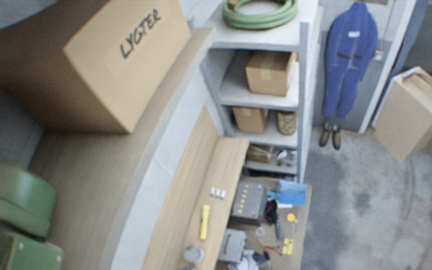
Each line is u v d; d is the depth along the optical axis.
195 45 0.426
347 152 2.864
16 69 0.192
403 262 2.360
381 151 2.868
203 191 1.169
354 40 1.744
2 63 0.186
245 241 1.515
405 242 2.439
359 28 1.648
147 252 0.815
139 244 0.776
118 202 0.299
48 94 0.248
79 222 0.289
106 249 0.277
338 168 2.781
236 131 1.503
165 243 0.914
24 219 0.203
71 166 0.325
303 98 1.068
